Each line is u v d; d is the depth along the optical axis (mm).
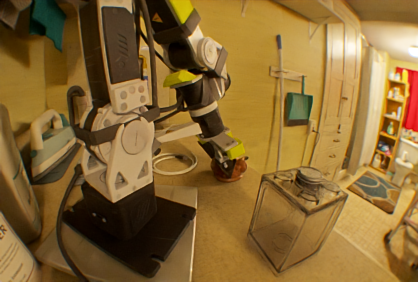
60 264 158
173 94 805
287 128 1152
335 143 1490
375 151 2381
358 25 1095
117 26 139
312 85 1111
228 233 248
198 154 527
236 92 914
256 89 951
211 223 269
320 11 727
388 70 1817
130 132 178
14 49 319
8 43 282
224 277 180
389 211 1269
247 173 421
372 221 1228
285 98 1053
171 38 235
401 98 1675
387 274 118
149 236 211
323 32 984
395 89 1749
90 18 134
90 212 212
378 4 717
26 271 120
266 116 1044
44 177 362
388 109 2054
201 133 347
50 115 432
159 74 736
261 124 1051
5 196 152
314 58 1033
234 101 929
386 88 1878
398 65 1681
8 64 305
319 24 839
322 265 172
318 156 1418
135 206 206
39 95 532
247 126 1018
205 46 243
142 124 189
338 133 1457
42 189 321
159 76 739
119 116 181
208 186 369
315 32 958
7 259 100
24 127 425
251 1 743
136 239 204
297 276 167
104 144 169
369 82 1544
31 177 355
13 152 178
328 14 725
